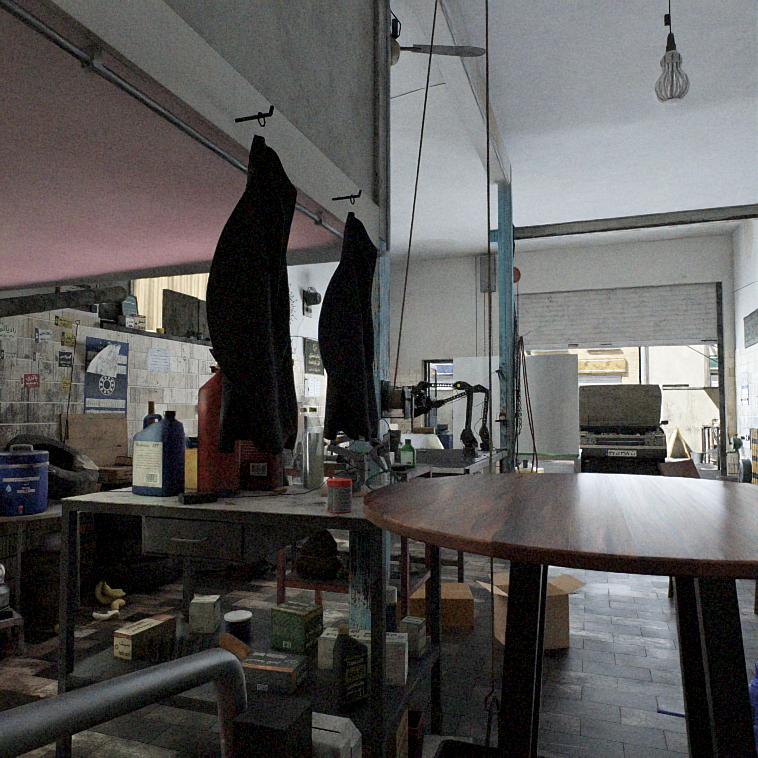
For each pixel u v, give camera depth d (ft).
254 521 5.999
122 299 15.416
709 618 2.909
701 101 16.801
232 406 4.592
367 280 6.582
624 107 17.132
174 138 4.915
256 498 6.833
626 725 7.682
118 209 6.656
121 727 7.642
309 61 6.474
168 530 6.327
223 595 13.070
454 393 22.527
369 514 3.199
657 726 7.657
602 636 10.694
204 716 7.915
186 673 1.209
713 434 47.784
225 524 6.103
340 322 6.336
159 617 7.685
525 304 33.071
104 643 10.389
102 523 13.449
